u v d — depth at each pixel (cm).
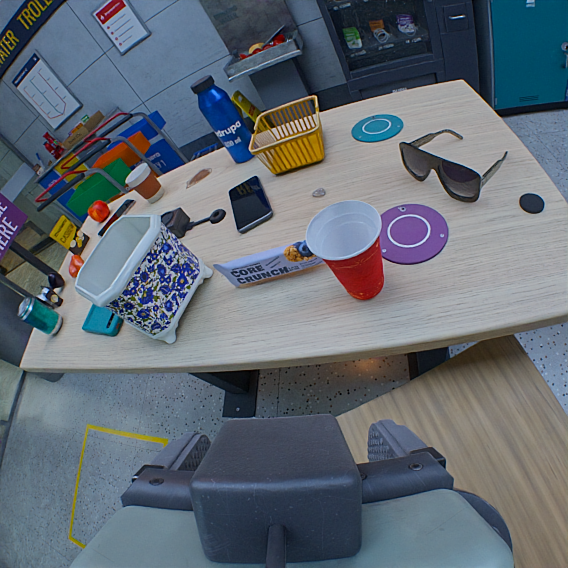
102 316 56.6
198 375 120.3
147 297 40.7
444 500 5.8
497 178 39.0
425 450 9.6
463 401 38.6
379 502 6.4
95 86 212.7
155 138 267.9
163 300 43.2
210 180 70.6
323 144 57.7
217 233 57.3
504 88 151.4
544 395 33.5
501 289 31.0
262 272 43.3
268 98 214.6
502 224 35.0
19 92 199.2
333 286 40.7
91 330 56.2
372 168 50.4
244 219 54.4
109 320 54.7
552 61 126.1
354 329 36.3
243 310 44.6
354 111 63.7
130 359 48.9
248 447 6.0
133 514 5.8
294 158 60.7
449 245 36.9
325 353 36.2
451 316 32.2
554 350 96.5
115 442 156.4
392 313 35.4
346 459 5.2
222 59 204.7
